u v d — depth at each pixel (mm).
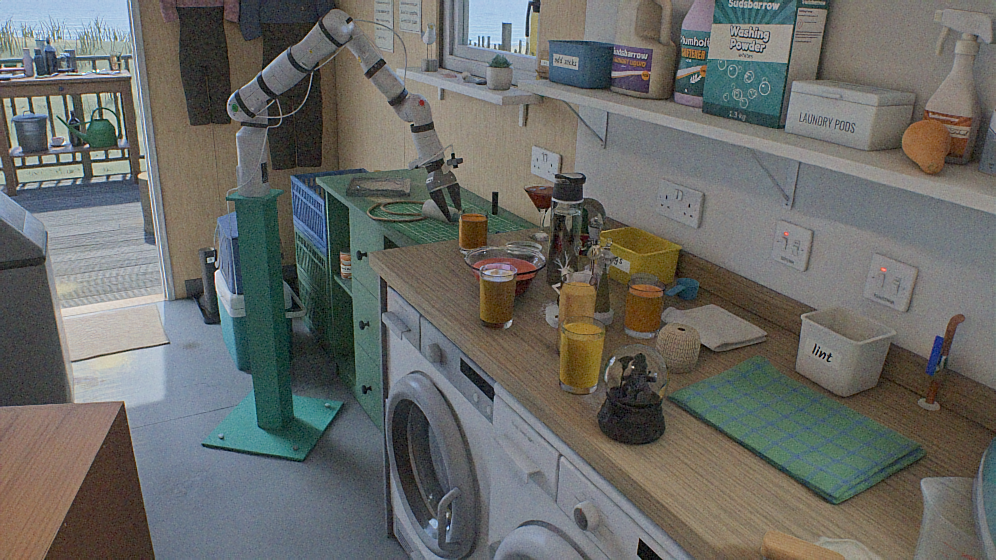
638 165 1832
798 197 1433
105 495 1082
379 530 2201
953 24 1062
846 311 1319
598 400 1204
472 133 2562
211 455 2510
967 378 1188
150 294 3767
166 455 2496
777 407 1183
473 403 1509
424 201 2475
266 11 3397
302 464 2488
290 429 2659
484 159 2516
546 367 1302
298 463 2492
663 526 968
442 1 2658
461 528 1584
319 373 3076
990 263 1130
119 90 5490
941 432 1143
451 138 2709
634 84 1618
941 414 1195
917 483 1017
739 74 1358
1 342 2508
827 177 1368
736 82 1367
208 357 3162
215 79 3396
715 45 1394
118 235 4602
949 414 1196
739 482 1010
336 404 2832
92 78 5336
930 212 1204
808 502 973
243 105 2204
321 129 3738
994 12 1063
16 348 2540
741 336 1409
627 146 1857
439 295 1586
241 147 2279
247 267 2427
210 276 3436
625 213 1906
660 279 1675
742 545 892
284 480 2403
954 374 1202
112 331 3341
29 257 2464
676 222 1746
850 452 1067
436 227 2214
